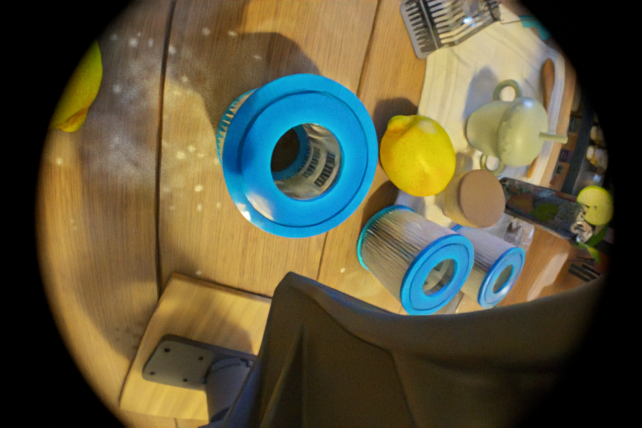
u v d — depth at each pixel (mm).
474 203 312
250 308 285
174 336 254
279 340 72
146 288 239
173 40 177
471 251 278
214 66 197
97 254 208
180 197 224
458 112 322
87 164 181
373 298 391
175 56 182
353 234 325
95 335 231
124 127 185
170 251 237
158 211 221
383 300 403
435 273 312
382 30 242
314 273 322
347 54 237
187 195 226
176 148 208
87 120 170
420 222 288
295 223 173
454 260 274
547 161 475
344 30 227
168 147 205
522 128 257
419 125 237
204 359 273
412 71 273
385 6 233
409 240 275
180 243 239
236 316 281
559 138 244
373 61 251
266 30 202
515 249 332
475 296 350
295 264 305
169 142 204
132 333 249
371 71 254
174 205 224
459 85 307
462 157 356
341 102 158
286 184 228
